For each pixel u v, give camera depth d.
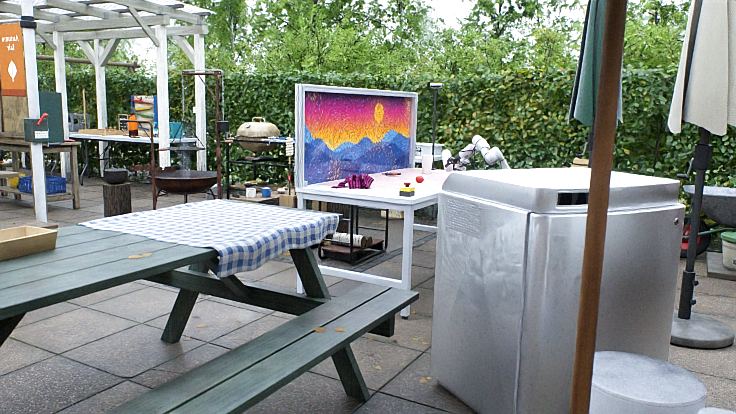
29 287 1.532
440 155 6.241
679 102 3.116
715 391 2.668
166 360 2.850
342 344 2.003
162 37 7.410
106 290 3.878
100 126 9.167
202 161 8.223
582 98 4.492
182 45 8.106
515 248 2.110
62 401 2.441
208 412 1.515
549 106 6.298
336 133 4.088
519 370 2.125
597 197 1.268
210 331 3.224
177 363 2.819
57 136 6.425
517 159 6.429
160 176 6.061
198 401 1.570
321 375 2.735
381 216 6.633
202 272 2.878
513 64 22.573
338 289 4.014
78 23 8.116
